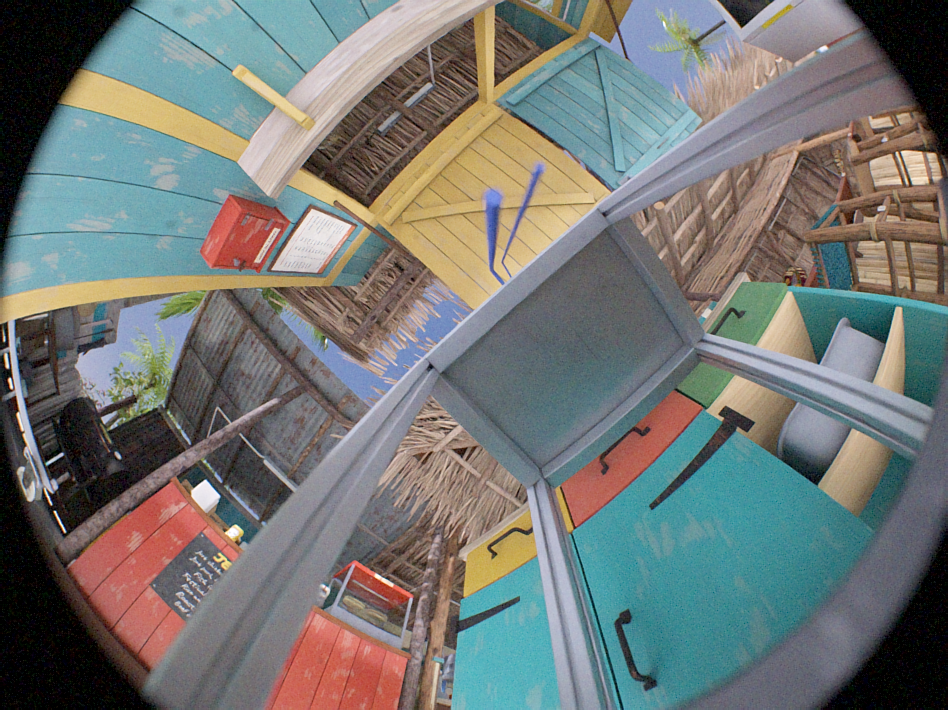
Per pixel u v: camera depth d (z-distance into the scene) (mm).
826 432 248
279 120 536
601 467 624
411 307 2384
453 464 2360
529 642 357
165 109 224
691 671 145
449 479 2245
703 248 2548
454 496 2233
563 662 187
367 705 599
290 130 545
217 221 631
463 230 1554
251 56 316
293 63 436
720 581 226
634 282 497
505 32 1757
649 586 307
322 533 128
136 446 1645
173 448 2146
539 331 515
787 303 440
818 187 2600
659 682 159
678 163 217
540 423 545
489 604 511
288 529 112
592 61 1344
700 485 375
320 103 533
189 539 704
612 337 516
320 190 1024
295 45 387
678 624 220
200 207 543
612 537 444
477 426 506
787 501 222
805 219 2742
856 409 139
